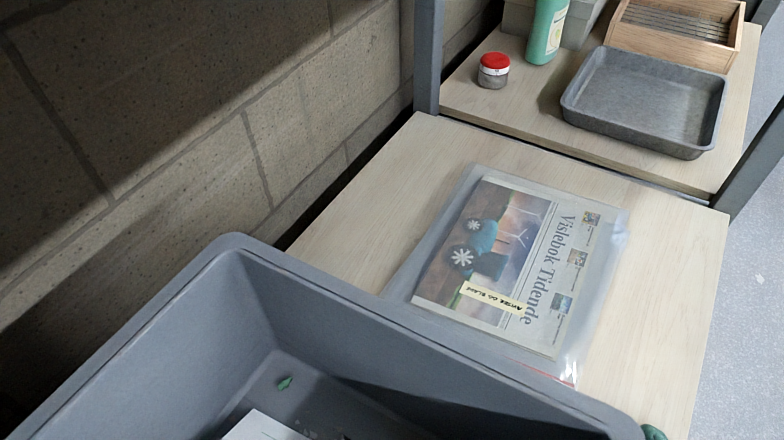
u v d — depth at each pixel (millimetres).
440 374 316
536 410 284
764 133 688
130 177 513
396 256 746
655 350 643
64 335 515
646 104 996
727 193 779
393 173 865
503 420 319
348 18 744
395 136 932
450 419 366
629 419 264
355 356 371
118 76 456
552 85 1046
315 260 741
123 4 432
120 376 295
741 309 880
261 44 605
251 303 393
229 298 366
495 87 1029
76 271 498
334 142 854
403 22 899
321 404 428
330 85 774
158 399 337
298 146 763
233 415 421
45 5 377
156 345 314
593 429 266
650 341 652
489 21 1307
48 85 403
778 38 1536
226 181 649
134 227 543
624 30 1114
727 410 760
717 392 779
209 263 333
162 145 533
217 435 410
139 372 309
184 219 608
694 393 604
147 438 342
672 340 653
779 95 1326
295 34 653
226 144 621
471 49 1270
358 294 317
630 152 904
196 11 503
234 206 684
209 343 365
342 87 807
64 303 500
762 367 807
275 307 384
